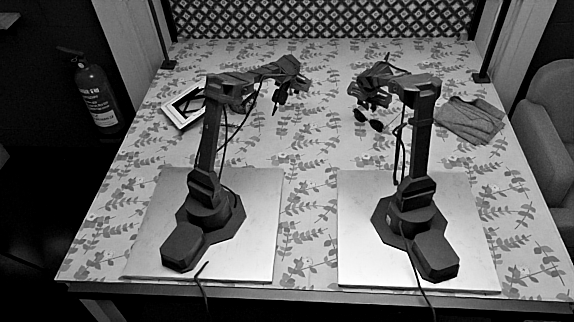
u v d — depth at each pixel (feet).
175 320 5.637
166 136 5.186
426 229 3.862
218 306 5.744
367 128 5.123
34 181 8.591
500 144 4.833
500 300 3.575
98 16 6.398
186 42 6.713
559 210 5.801
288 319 5.576
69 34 6.892
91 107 7.226
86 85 6.889
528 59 6.403
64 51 6.696
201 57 6.390
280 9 6.307
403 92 3.222
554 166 5.615
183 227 3.949
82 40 6.954
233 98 3.529
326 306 3.716
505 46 6.326
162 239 4.080
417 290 3.657
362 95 4.629
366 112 5.331
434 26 6.337
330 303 3.648
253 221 4.179
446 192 4.323
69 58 6.834
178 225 3.967
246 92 3.649
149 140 5.149
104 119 7.408
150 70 7.250
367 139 4.989
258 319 5.594
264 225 4.139
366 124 5.174
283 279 3.784
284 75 3.951
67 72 7.442
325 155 4.837
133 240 4.148
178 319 5.645
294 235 4.103
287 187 4.530
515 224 4.079
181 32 6.694
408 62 6.052
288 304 3.722
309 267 3.856
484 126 4.832
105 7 6.285
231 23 6.524
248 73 3.908
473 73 5.730
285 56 4.321
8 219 7.945
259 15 6.398
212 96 3.536
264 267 3.820
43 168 8.837
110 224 4.296
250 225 4.147
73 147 8.805
